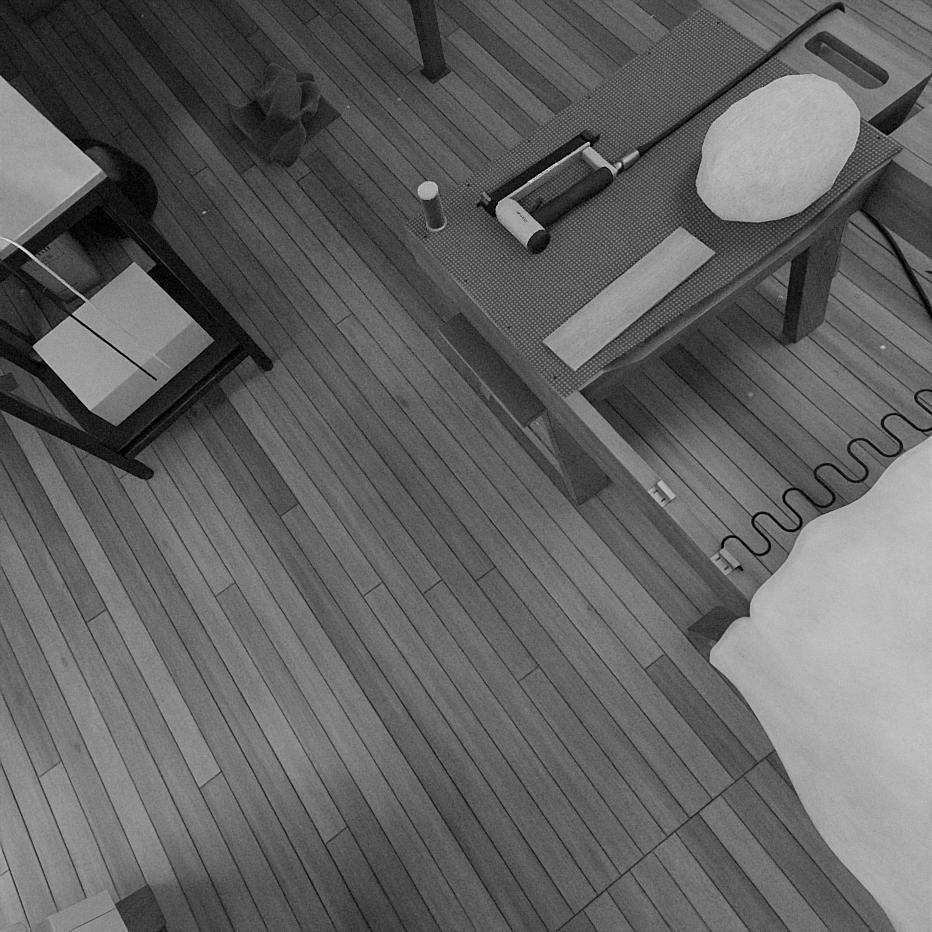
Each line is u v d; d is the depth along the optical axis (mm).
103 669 1665
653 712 1460
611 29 2059
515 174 1200
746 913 1333
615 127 1200
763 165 1014
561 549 1596
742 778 1400
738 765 1408
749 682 957
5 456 1896
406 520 1673
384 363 1819
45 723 1646
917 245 1161
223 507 1755
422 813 1463
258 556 1699
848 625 771
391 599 1616
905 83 1141
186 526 1753
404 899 1420
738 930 1327
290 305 1921
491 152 1986
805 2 1981
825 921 1314
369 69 2152
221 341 1736
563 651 1524
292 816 1499
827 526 834
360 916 1422
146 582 1720
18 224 1169
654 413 1667
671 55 1229
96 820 1558
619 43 2039
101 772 1590
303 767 1527
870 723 755
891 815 821
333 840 1473
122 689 1643
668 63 1224
